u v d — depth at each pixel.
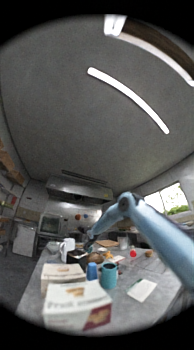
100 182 2.367
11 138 1.025
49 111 0.796
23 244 1.037
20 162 1.627
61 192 2.609
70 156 1.576
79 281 0.155
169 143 1.098
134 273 0.235
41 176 2.341
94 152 1.476
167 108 0.630
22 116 0.759
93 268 0.258
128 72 0.404
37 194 2.325
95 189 2.504
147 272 0.212
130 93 0.568
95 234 0.404
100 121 0.965
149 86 0.480
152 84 0.449
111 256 0.473
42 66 0.297
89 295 0.083
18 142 1.156
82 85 0.565
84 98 0.700
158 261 0.279
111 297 0.101
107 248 0.723
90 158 1.619
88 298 0.071
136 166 1.768
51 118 0.888
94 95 0.669
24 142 1.182
